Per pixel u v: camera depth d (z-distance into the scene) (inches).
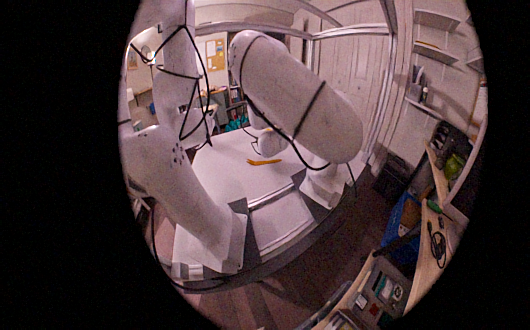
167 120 2.95
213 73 62.04
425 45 12.26
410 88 20.10
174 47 2.29
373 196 33.63
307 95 3.85
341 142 4.03
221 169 12.68
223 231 4.07
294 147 5.36
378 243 17.03
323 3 53.59
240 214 7.54
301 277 12.98
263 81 4.05
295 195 11.99
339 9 46.19
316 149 4.55
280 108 4.23
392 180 28.38
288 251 6.31
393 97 32.90
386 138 36.94
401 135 30.23
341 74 57.57
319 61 71.72
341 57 54.68
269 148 11.60
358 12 37.19
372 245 17.32
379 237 18.62
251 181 12.62
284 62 3.88
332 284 10.66
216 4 41.79
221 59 62.95
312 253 19.09
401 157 30.16
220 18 49.47
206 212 3.23
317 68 73.17
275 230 7.91
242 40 4.00
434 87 14.94
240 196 10.22
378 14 28.89
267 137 11.83
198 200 2.92
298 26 75.41
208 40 49.39
